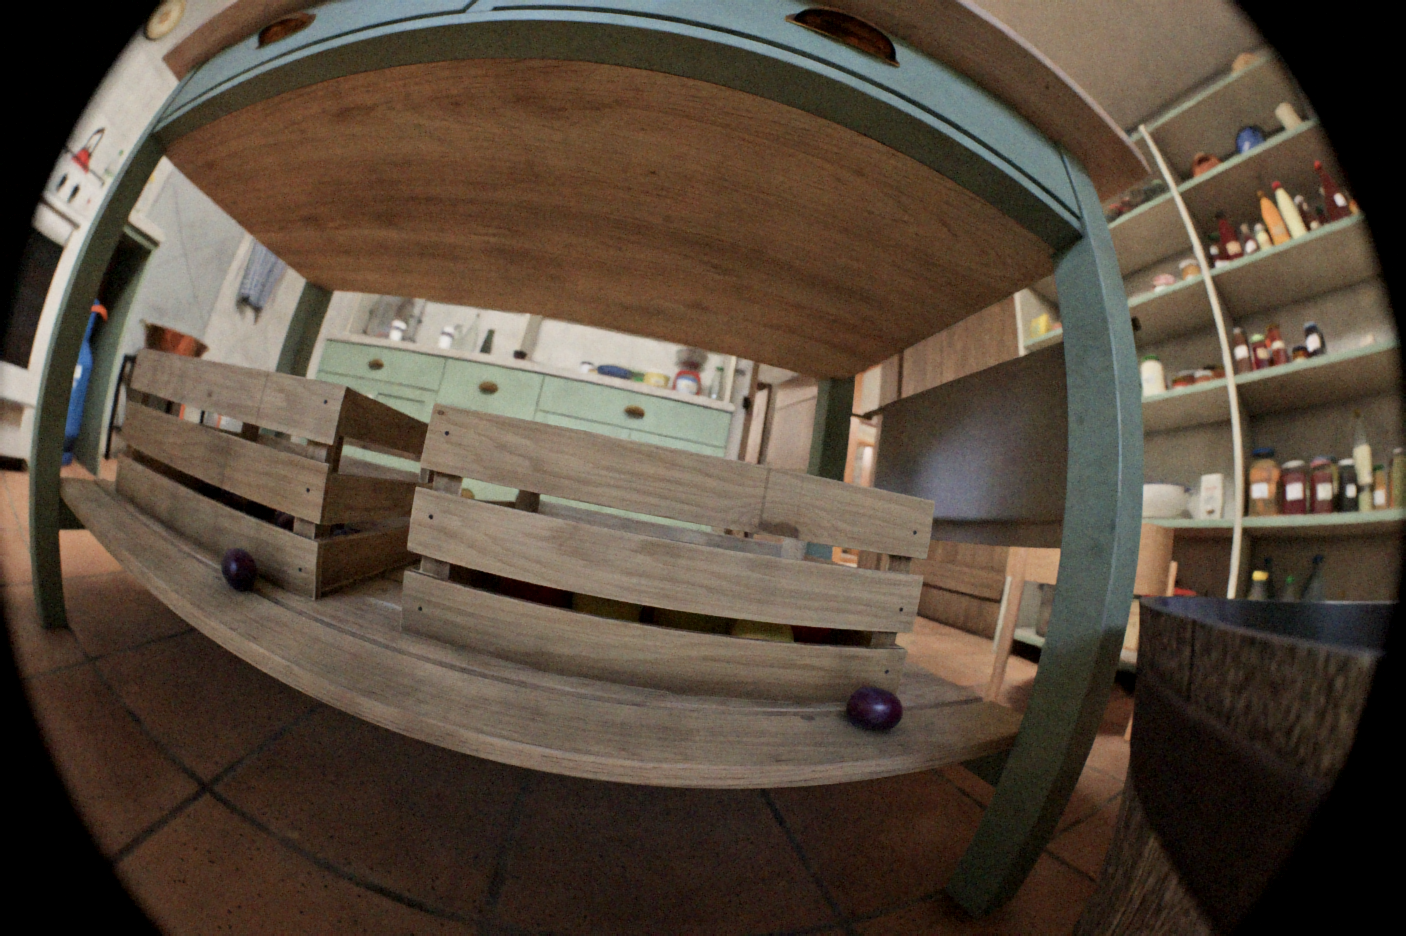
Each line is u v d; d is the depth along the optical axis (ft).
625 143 1.069
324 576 0.981
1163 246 2.687
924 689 1.303
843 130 0.883
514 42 0.664
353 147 0.951
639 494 1.113
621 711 0.920
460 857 0.794
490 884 0.733
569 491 1.090
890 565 1.225
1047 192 0.855
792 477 1.172
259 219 1.236
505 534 1.058
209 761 0.510
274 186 1.026
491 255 1.826
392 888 0.559
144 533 0.594
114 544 0.412
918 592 1.201
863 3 0.710
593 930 0.670
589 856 0.979
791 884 0.947
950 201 1.016
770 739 0.887
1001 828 0.771
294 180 1.035
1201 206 1.773
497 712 0.762
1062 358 1.314
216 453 0.840
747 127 0.949
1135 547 0.784
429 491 1.035
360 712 0.608
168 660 0.717
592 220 1.504
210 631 0.523
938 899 0.784
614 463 1.111
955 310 1.604
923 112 0.768
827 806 1.425
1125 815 0.266
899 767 0.812
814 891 0.908
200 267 3.156
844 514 1.185
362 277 2.065
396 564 1.529
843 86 0.737
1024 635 3.895
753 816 1.340
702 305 2.129
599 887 0.848
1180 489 2.439
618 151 1.107
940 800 1.410
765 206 1.288
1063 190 0.865
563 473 1.091
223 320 4.178
